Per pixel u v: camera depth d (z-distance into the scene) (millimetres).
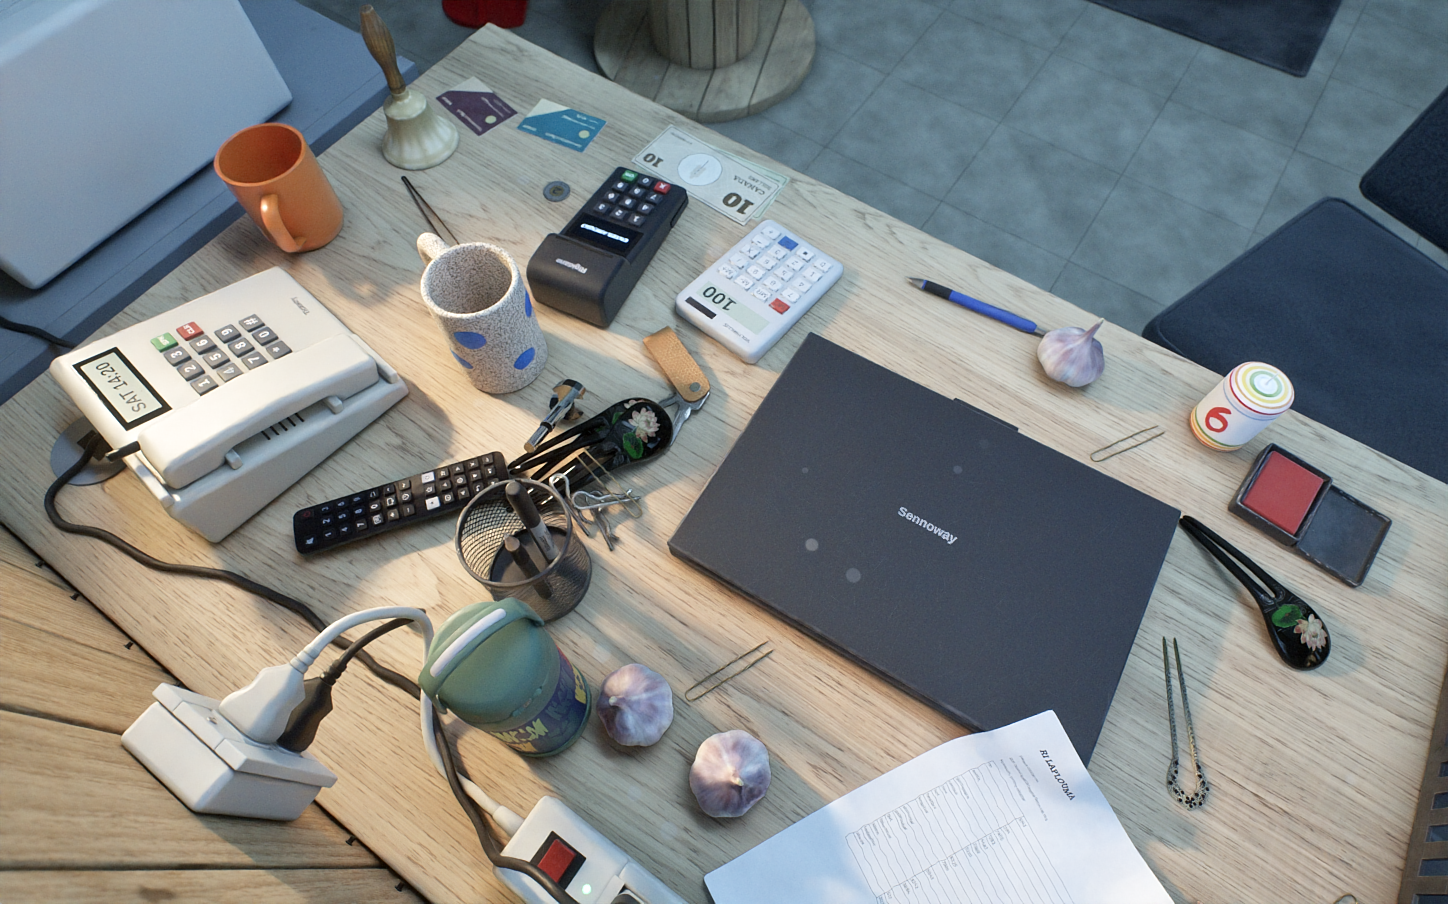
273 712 468
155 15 772
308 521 660
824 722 606
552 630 638
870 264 812
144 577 658
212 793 424
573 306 758
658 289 797
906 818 575
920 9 2147
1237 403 660
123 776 405
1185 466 707
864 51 2067
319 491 694
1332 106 1974
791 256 796
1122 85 2009
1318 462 709
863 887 555
